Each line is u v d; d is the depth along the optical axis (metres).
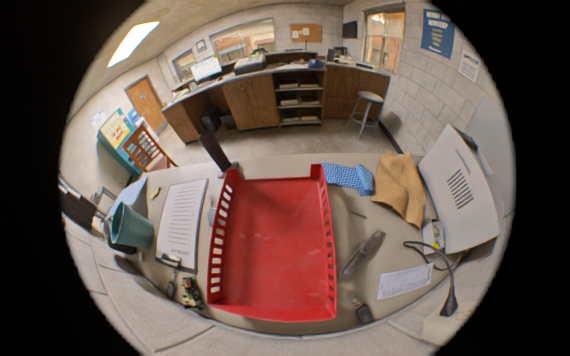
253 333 0.143
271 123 1.707
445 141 0.186
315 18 1.399
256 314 0.150
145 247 0.238
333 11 1.113
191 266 0.237
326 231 0.261
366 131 1.693
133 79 0.972
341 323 0.148
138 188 0.354
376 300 0.164
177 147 1.986
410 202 0.282
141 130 0.754
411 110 0.958
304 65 1.166
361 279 0.205
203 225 0.309
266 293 0.208
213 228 0.242
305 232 0.282
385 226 0.264
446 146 0.185
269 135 1.760
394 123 1.361
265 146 1.636
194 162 1.639
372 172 0.359
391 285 0.175
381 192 0.307
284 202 0.329
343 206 0.311
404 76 0.835
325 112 1.817
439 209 0.223
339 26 1.499
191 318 0.125
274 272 0.236
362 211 0.297
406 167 0.325
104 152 0.776
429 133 0.774
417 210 0.254
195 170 0.432
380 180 0.334
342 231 0.277
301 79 1.561
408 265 0.190
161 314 0.076
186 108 1.363
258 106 1.469
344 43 1.821
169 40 0.945
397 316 0.105
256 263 0.249
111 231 0.127
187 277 0.210
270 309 0.177
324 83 1.208
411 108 0.947
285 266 0.243
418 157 0.377
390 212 0.282
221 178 0.376
